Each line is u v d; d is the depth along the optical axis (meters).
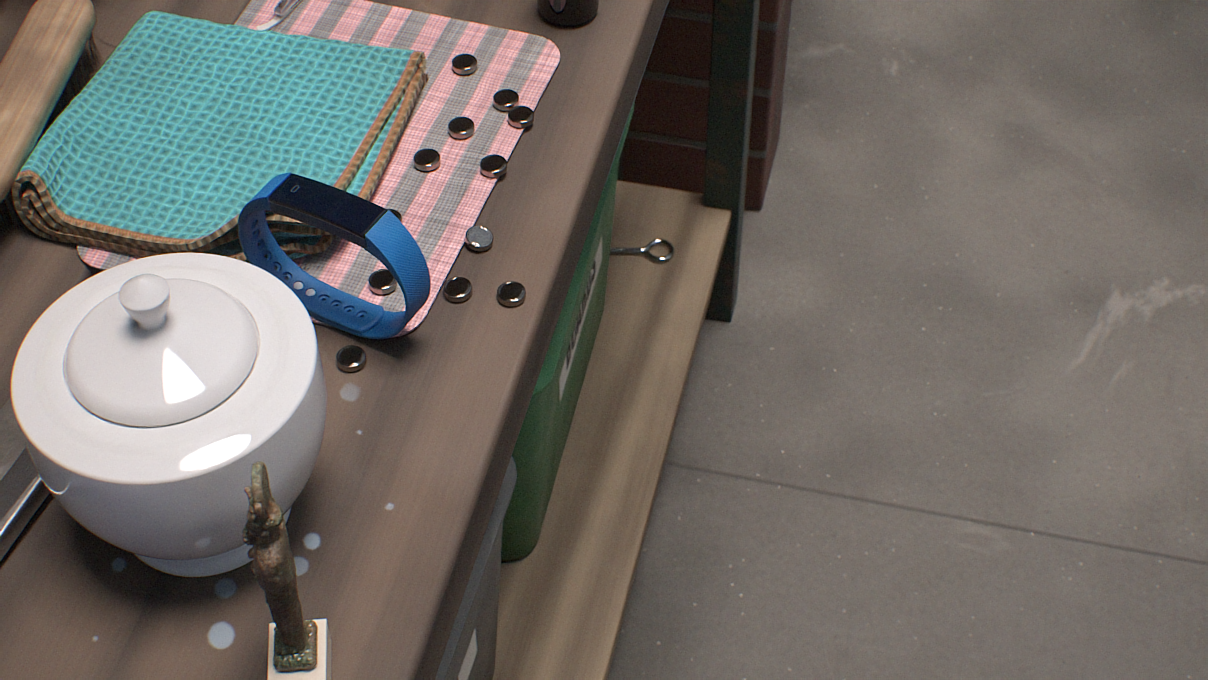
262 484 0.538
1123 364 1.793
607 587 1.428
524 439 1.306
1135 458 1.714
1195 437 1.731
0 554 0.646
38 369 0.599
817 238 1.914
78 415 0.584
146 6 0.870
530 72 0.831
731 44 1.563
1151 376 1.783
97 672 0.621
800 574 1.627
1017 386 1.775
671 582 1.622
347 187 0.767
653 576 1.626
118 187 0.764
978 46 2.128
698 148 1.892
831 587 1.618
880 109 2.052
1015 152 2.003
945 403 1.761
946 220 1.931
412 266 0.681
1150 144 2.012
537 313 0.734
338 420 0.696
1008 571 1.628
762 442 1.729
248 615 0.637
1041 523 1.664
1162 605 1.603
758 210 1.942
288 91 0.805
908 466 1.709
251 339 0.601
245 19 0.858
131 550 0.610
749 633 1.586
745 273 1.879
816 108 2.054
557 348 1.279
